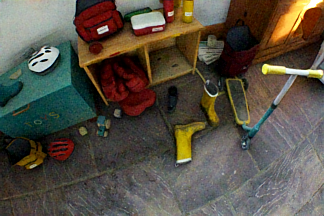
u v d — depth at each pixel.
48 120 0.931
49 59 0.785
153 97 1.080
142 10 0.980
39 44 0.929
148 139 1.069
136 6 1.026
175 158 0.992
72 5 0.836
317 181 0.773
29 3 0.685
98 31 0.809
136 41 0.877
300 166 0.862
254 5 0.998
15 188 0.878
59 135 1.109
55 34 0.935
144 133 1.092
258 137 1.013
